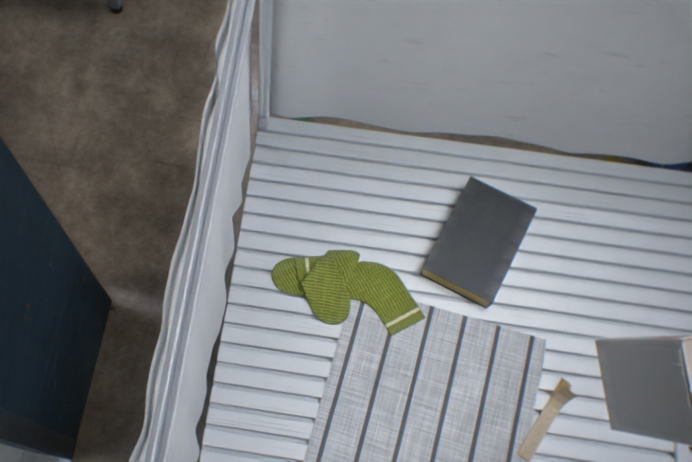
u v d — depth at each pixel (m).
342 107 1.395
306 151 1.411
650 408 0.916
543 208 1.363
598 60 1.148
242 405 1.239
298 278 1.309
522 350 1.268
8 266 1.353
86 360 1.999
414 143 1.413
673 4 1.009
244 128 1.241
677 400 0.858
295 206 1.368
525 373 1.254
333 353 1.270
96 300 2.000
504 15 1.087
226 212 1.129
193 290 0.714
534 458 1.206
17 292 1.418
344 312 1.289
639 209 1.361
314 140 1.416
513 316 1.291
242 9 0.837
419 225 1.353
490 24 1.109
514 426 1.223
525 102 1.294
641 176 1.385
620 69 1.156
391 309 1.290
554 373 1.267
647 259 1.327
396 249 1.336
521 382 1.248
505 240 1.303
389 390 1.245
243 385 1.252
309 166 1.397
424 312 1.293
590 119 1.293
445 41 1.154
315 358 1.279
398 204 1.368
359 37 1.187
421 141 1.414
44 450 1.751
